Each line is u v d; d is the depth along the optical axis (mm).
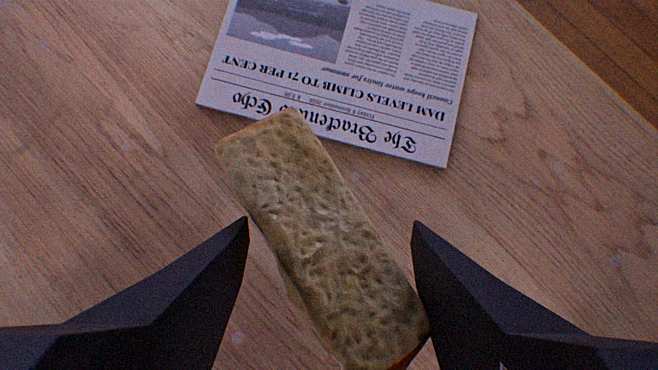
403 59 442
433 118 431
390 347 106
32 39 429
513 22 467
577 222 427
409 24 450
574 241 423
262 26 440
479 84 450
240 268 116
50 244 392
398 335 107
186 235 401
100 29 436
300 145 116
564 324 75
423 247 111
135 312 75
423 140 426
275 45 436
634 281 419
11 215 395
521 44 462
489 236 419
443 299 99
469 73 452
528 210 426
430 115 432
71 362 53
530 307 80
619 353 50
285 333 390
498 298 83
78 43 431
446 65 444
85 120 416
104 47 432
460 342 90
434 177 427
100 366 59
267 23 441
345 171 423
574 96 454
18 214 396
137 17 441
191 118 423
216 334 103
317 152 116
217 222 405
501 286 87
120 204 403
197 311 90
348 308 106
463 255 102
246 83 426
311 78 432
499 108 446
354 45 442
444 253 102
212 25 444
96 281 388
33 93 418
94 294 386
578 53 1325
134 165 411
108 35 435
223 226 405
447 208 422
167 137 418
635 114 454
